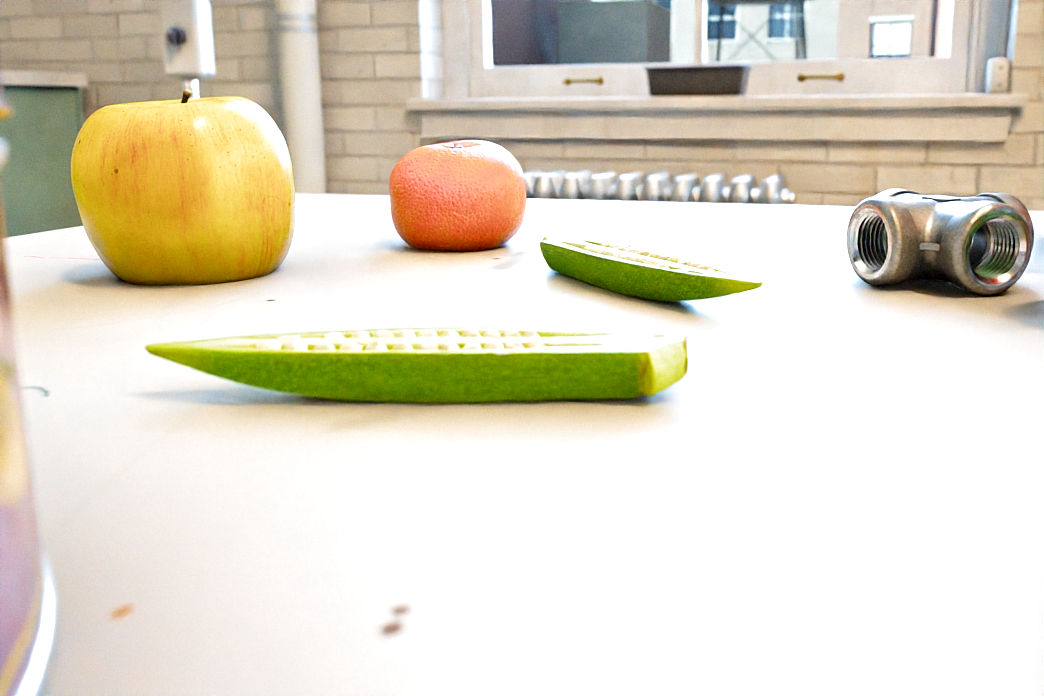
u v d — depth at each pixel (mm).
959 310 267
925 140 1910
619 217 501
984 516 132
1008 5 1937
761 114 2011
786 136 2001
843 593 111
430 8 2308
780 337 236
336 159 2405
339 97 2371
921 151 1930
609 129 2130
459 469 150
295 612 108
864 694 92
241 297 290
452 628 104
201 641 102
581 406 182
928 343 230
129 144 292
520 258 364
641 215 510
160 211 294
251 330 246
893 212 290
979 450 158
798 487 143
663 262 282
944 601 109
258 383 182
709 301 281
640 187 1967
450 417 176
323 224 476
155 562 120
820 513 133
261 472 149
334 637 102
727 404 183
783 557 120
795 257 363
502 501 138
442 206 368
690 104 2039
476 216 371
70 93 2543
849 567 118
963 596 111
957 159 1910
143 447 161
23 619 89
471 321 256
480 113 2231
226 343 186
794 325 249
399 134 2332
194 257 303
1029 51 1832
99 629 104
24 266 350
